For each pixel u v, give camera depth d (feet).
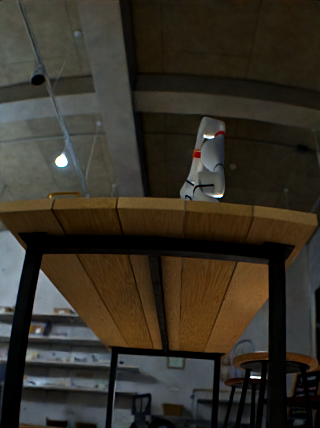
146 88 9.581
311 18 6.746
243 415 19.638
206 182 3.576
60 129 12.446
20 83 9.674
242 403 4.310
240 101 9.740
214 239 3.068
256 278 3.832
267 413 2.989
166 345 6.886
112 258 3.565
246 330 20.236
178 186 16.592
